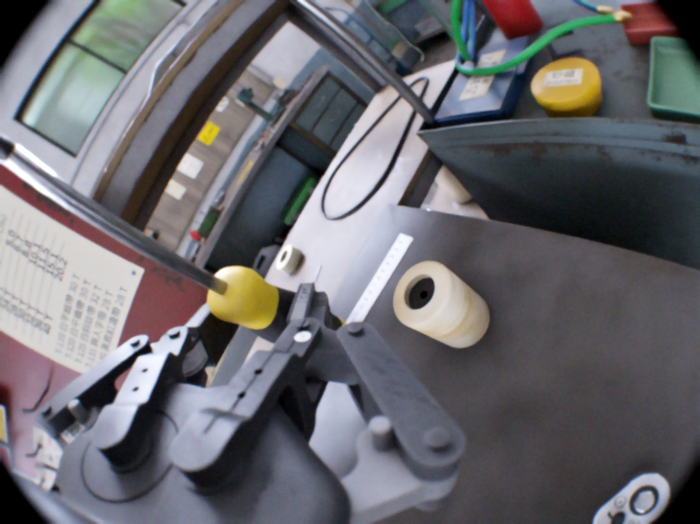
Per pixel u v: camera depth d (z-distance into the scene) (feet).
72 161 4.956
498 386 0.620
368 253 1.271
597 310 0.508
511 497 0.451
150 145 0.820
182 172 6.542
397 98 1.959
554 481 0.405
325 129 6.052
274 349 0.288
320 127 5.984
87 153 5.140
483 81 1.034
